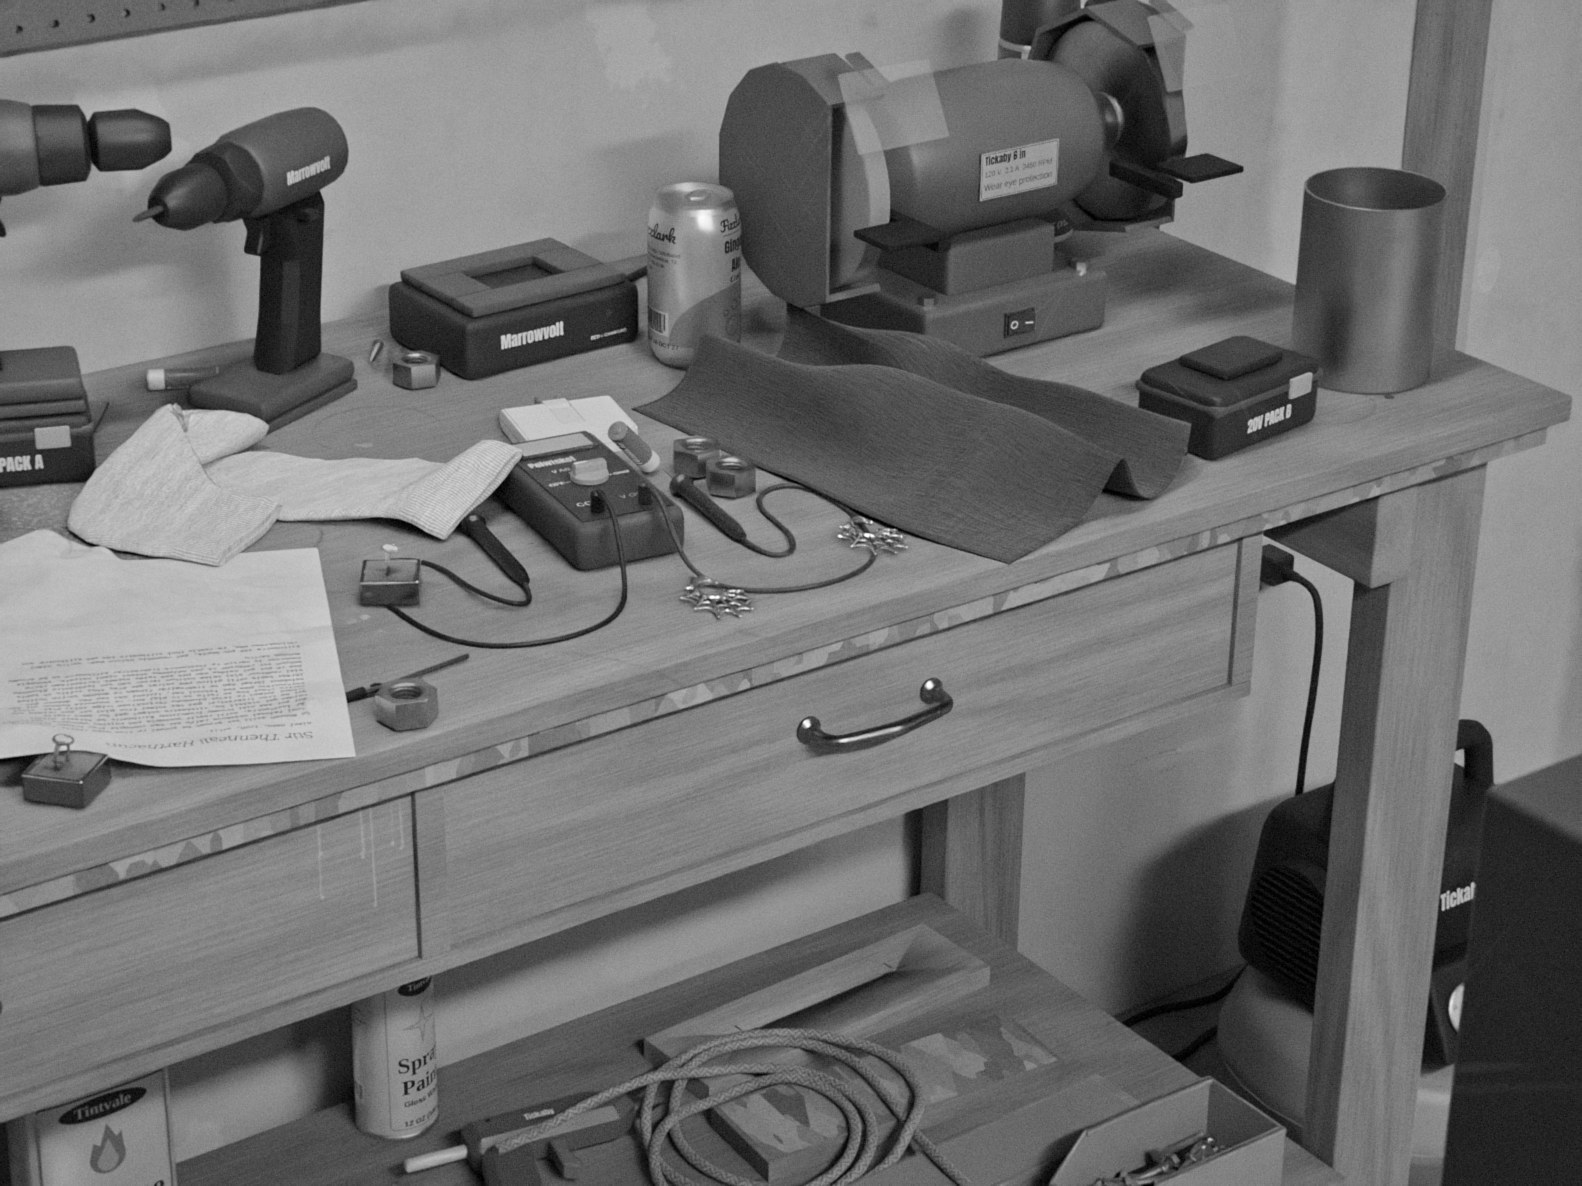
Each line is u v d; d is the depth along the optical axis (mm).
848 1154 2469
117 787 1704
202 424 2086
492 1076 2599
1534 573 3144
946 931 2813
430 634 1877
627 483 2001
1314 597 2984
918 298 2266
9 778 1712
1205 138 2817
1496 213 2920
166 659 1838
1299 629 3129
